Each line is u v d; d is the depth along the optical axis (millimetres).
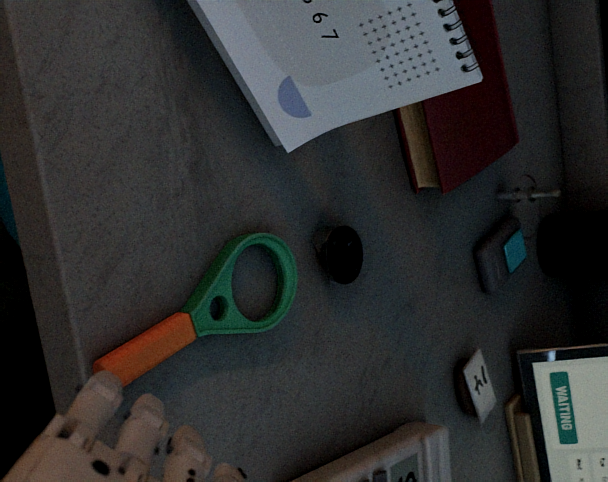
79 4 367
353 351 528
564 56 786
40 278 373
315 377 497
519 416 693
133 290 388
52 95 355
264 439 460
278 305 459
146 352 377
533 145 756
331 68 411
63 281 359
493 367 686
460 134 570
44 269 368
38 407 826
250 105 453
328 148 510
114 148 381
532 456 698
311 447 493
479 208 669
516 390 720
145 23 396
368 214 544
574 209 814
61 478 187
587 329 834
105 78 377
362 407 535
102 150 375
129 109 388
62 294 361
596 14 757
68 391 379
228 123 440
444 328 622
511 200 718
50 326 377
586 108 782
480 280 664
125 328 384
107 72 378
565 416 691
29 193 361
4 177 582
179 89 413
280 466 470
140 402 282
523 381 693
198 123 423
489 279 657
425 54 393
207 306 412
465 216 650
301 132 436
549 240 748
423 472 540
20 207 371
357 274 506
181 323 395
